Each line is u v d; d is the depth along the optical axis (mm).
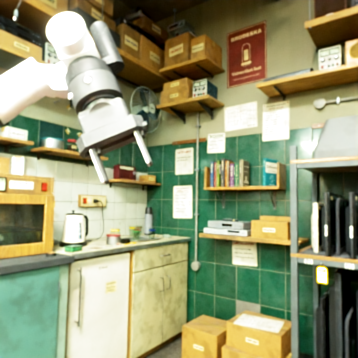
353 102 2143
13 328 1461
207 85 2579
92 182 2604
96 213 2630
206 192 2766
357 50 1916
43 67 599
